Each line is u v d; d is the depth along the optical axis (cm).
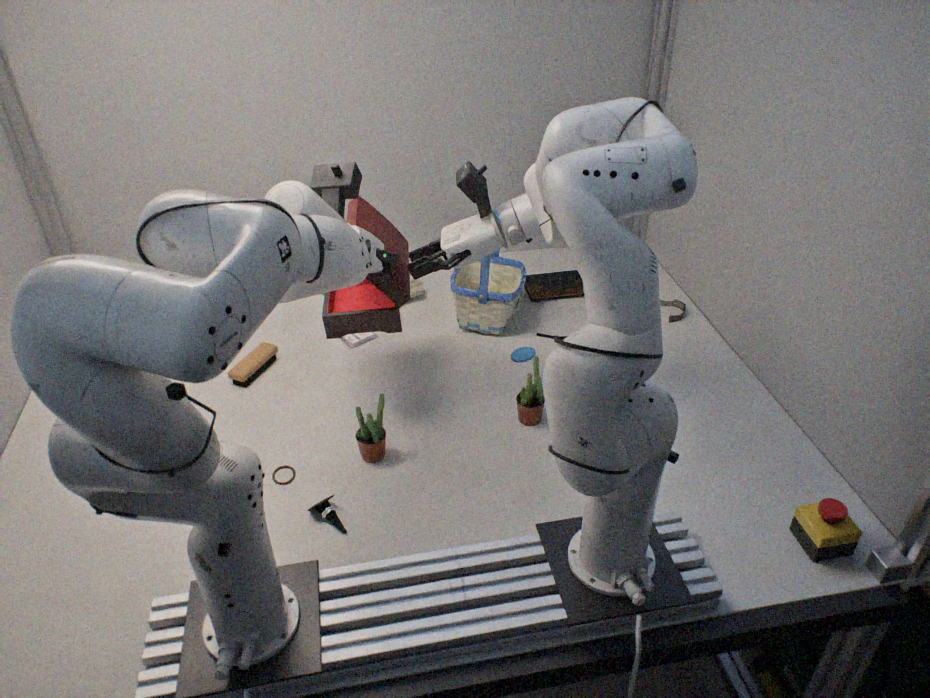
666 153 80.7
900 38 104.3
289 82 161.5
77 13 146.6
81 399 60.6
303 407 144.3
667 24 167.7
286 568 107.4
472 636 99.1
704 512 121.6
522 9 162.5
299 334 165.1
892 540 116.8
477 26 162.6
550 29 166.1
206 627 98.5
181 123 161.9
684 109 168.1
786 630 106.8
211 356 57.9
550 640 102.8
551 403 84.1
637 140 82.8
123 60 152.8
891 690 160.7
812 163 126.0
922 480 110.0
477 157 179.8
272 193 94.1
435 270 128.4
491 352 158.9
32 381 59.2
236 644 93.8
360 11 156.3
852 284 119.7
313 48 158.5
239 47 155.6
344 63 161.5
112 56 152.0
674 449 133.9
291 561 114.1
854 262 118.6
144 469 68.6
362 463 131.4
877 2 107.7
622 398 81.8
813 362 132.2
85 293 57.3
